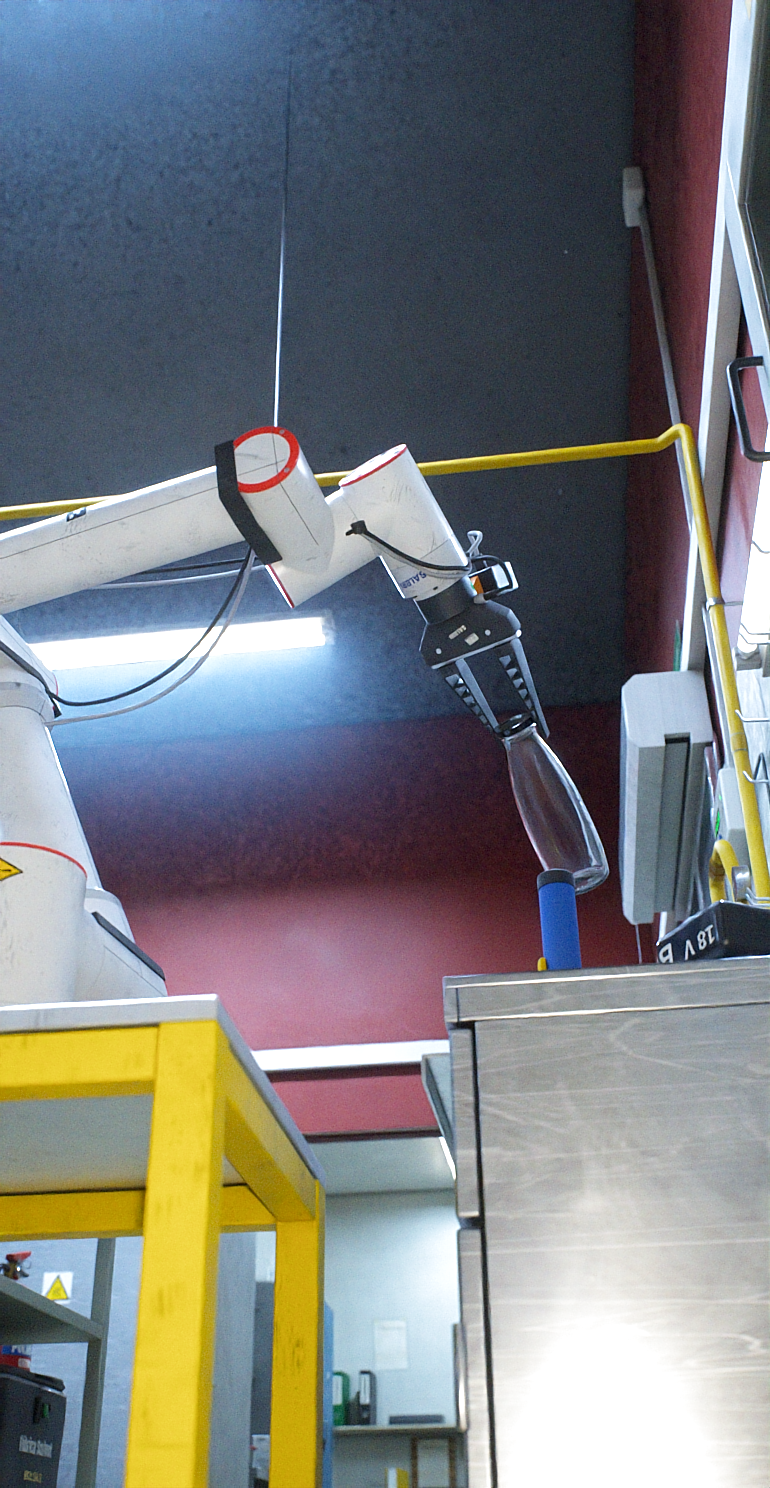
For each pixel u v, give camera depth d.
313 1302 1.169
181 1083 0.856
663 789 3.353
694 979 1.108
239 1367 4.975
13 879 1.138
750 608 2.046
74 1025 0.885
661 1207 1.023
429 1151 8.646
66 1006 0.892
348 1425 8.736
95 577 1.363
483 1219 1.062
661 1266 1.002
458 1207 1.046
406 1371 8.915
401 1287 9.182
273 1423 1.124
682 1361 0.968
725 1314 0.980
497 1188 1.046
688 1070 1.072
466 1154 1.065
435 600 1.439
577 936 1.321
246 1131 0.965
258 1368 6.770
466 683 1.503
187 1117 0.844
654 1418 0.952
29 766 1.398
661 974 1.115
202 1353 0.782
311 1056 5.722
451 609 1.441
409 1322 9.064
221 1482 4.616
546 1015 1.111
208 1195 0.822
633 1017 1.099
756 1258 0.996
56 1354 4.572
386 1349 8.993
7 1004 1.084
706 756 3.098
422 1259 9.255
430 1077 1.166
